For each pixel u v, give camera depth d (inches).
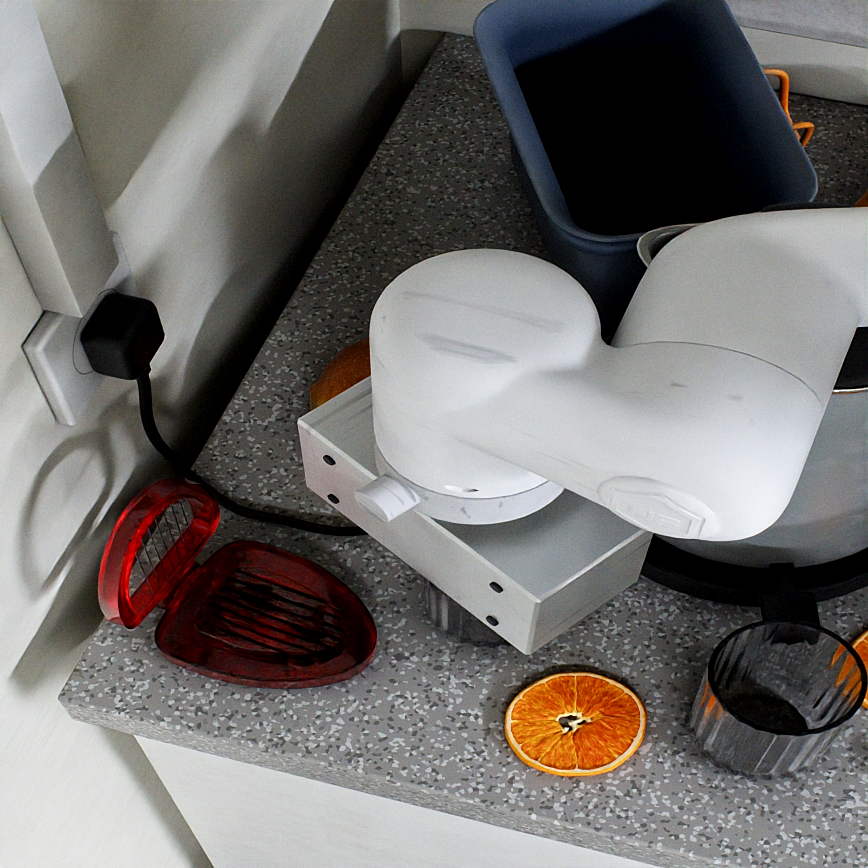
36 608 36.47
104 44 30.22
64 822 43.35
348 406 29.87
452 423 24.50
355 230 42.50
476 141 44.10
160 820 52.12
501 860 43.12
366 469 29.19
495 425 24.06
